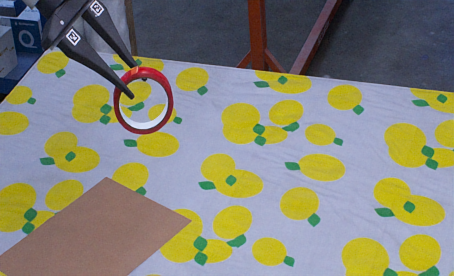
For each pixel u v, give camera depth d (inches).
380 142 81.22
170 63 92.89
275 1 163.47
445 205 74.75
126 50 68.28
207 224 75.32
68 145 84.42
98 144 84.18
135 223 76.05
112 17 119.37
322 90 87.52
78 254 73.92
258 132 83.61
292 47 152.37
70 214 77.49
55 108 88.80
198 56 152.62
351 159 79.85
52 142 84.94
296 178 78.60
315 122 84.02
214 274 71.18
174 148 82.88
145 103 88.24
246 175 79.40
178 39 156.89
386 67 146.12
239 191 77.96
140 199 78.17
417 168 78.32
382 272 69.96
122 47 68.16
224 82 89.74
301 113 85.17
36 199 79.27
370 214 74.67
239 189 78.15
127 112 87.41
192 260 72.47
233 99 87.59
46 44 65.17
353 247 72.12
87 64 66.47
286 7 161.70
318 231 73.72
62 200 78.91
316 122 84.01
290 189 77.64
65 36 65.70
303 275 70.37
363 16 157.59
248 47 153.40
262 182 78.57
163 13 163.49
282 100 86.86
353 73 145.64
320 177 78.45
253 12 124.83
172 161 81.57
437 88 141.03
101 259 73.29
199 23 160.10
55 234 75.83
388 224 73.67
